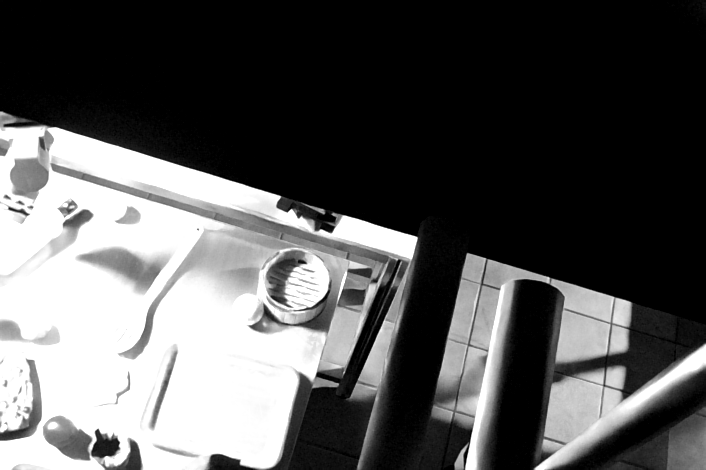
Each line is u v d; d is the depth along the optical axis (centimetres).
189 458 148.5
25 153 131.1
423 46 26.3
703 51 23.8
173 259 163.9
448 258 32.5
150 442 146.7
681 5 22.7
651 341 267.5
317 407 242.0
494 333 35.5
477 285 267.5
